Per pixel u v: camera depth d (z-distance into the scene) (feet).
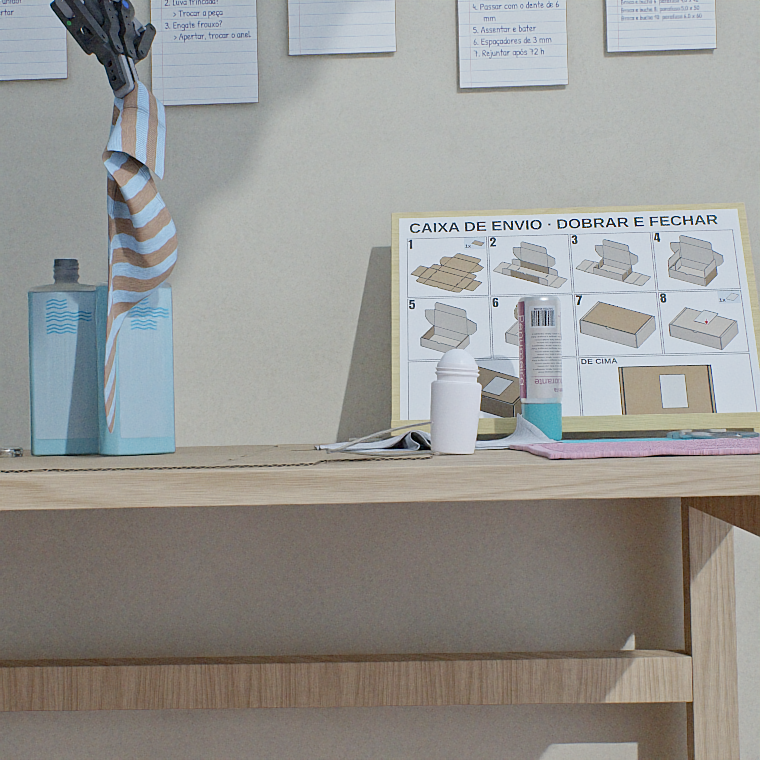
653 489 3.766
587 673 5.900
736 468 3.757
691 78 6.251
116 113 4.679
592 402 5.650
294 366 6.314
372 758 6.279
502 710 6.256
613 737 6.233
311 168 6.321
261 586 6.310
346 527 6.296
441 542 6.276
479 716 6.260
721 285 5.870
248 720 6.305
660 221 6.031
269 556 6.309
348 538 6.295
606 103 6.267
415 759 6.270
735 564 6.218
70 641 6.345
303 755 6.293
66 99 6.374
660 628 6.230
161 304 4.956
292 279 6.319
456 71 6.298
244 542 6.315
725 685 5.874
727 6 6.248
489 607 6.264
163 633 6.326
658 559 6.233
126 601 6.336
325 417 6.306
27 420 6.365
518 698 5.911
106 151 4.548
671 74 6.255
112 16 4.685
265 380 6.319
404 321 5.866
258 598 6.310
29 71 6.357
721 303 5.830
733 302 5.830
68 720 6.341
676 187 6.249
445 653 6.091
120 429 4.841
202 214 6.340
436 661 5.929
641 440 5.248
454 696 5.923
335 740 6.287
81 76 6.372
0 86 6.388
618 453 4.019
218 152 6.340
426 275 5.964
